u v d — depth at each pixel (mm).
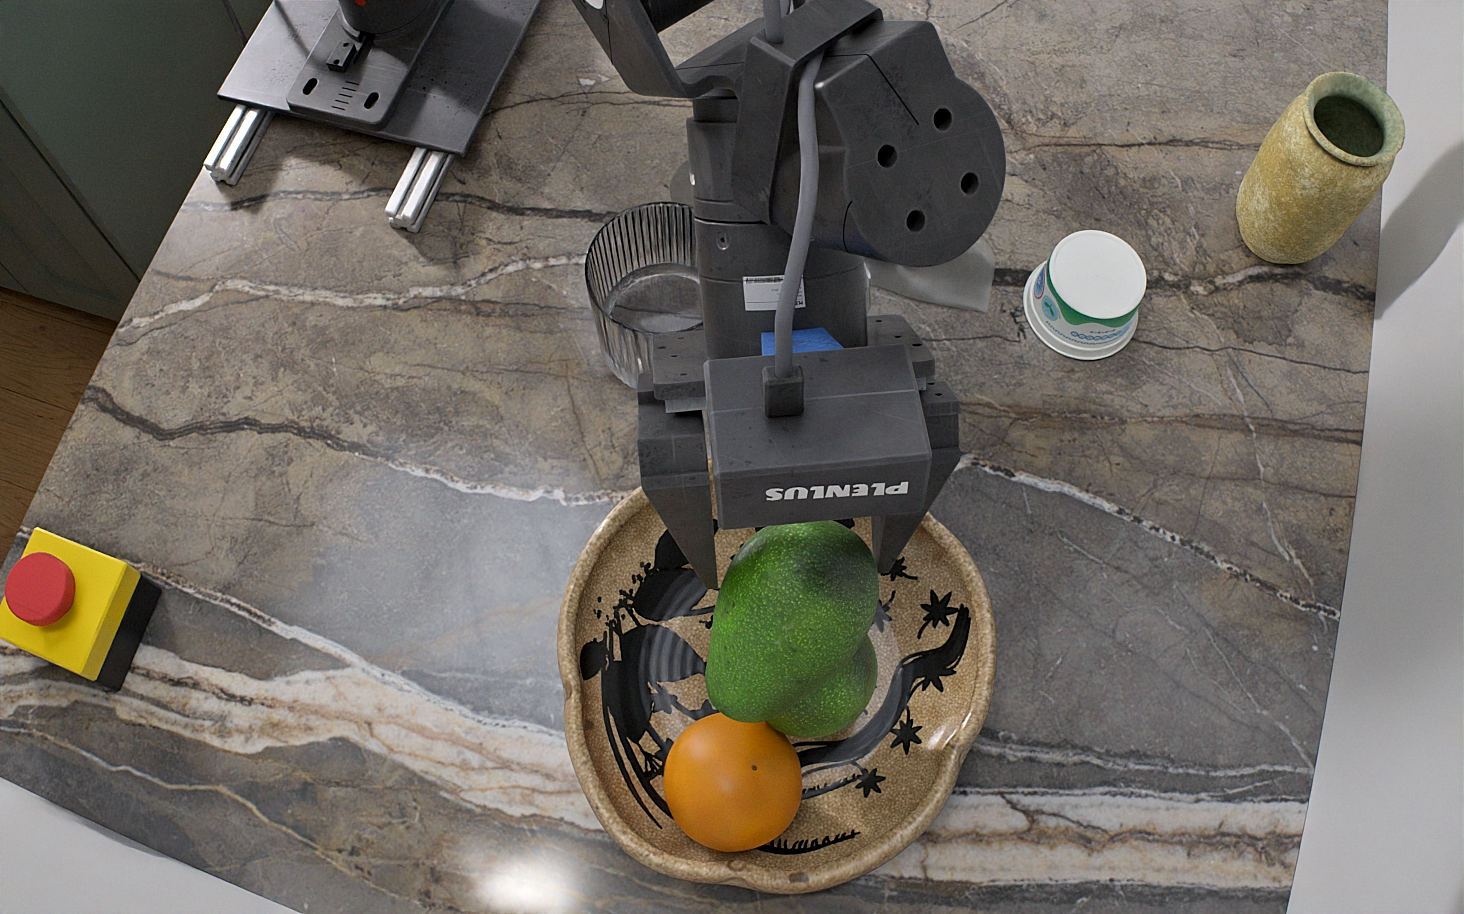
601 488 750
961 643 687
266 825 675
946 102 379
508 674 709
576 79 863
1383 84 866
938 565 701
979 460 755
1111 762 686
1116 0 891
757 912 658
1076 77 863
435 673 709
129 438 764
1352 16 891
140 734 694
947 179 386
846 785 669
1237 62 871
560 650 661
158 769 686
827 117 367
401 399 773
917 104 375
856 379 403
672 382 459
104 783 682
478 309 796
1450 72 738
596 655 689
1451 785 516
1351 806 615
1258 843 666
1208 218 819
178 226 823
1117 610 719
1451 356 650
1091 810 676
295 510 746
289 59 842
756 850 650
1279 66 870
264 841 671
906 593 707
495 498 748
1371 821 586
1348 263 807
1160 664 707
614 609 701
